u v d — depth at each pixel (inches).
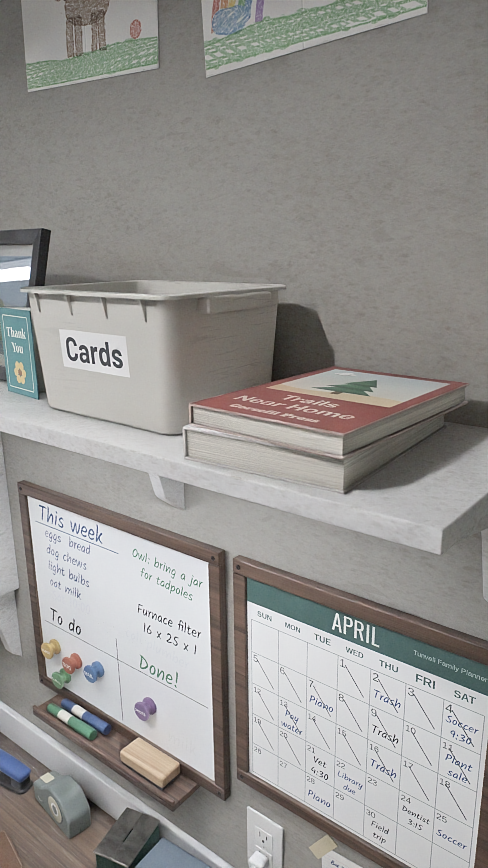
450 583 29.37
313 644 34.63
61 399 29.80
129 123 35.08
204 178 32.81
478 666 28.93
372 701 33.04
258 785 39.58
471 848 31.31
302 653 35.26
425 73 25.19
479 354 26.30
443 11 24.31
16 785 53.76
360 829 35.50
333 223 28.99
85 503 44.70
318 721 35.65
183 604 40.51
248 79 30.02
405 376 27.04
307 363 31.47
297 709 36.43
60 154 38.98
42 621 51.66
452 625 29.78
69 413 29.85
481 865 30.90
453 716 30.29
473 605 28.91
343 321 29.77
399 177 26.71
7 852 47.73
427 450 23.92
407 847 33.74
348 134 27.65
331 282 29.70
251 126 30.47
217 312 25.34
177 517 39.73
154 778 42.93
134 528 41.47
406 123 26.06
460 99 24.63
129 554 42.77
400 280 27.66
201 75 31.56
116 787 50.49
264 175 30.63
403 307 27.85
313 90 28.18
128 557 42.91
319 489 20.24
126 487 42.13
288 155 29.62
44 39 37.54
